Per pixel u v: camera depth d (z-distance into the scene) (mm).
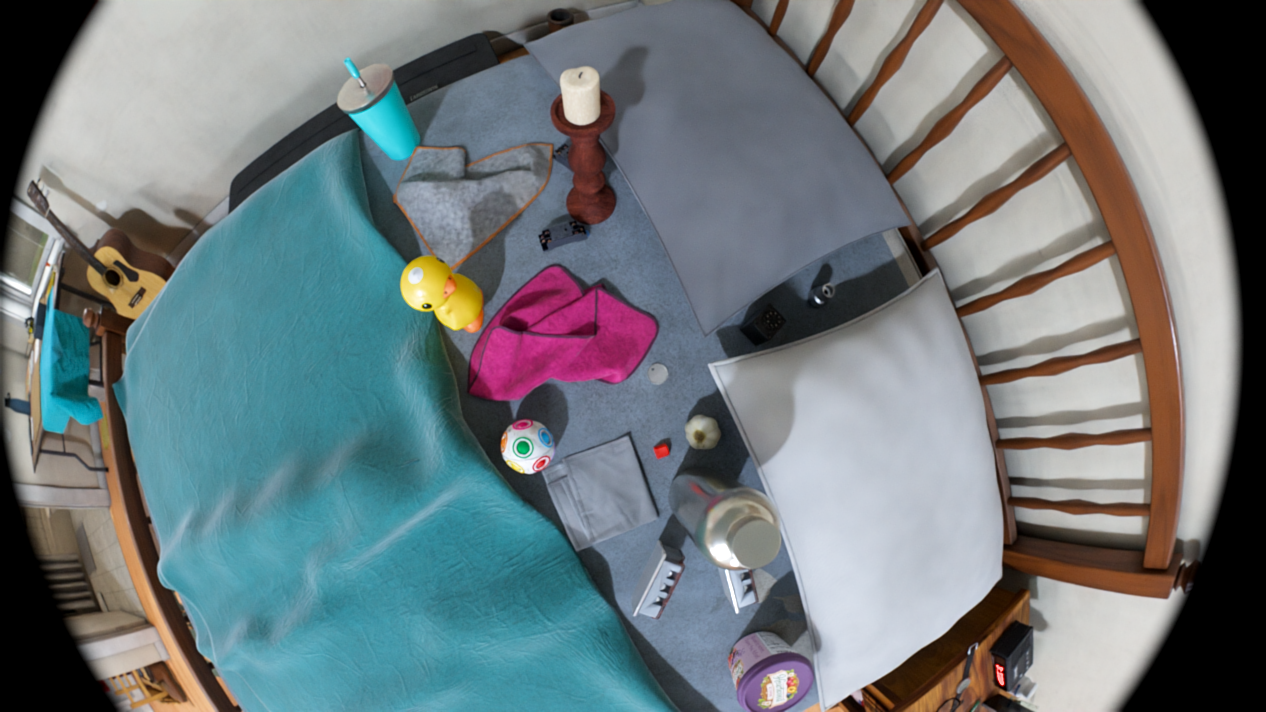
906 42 457
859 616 427
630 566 554
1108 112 186
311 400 578
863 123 727
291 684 462
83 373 541
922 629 415
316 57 906
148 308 606
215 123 821
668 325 620
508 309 618
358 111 495
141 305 866
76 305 673
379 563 531
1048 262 422
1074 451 424
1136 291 219
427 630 503
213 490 535
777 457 496
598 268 633
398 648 508
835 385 483
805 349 532
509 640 492
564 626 505
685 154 522
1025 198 426
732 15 576
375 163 667
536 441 526
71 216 421
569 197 642
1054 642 390
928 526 440
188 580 463
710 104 533
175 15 351
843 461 456
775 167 518
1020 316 523
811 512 468
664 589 494
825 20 643
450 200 620
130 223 776
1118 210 218
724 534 350
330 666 484
